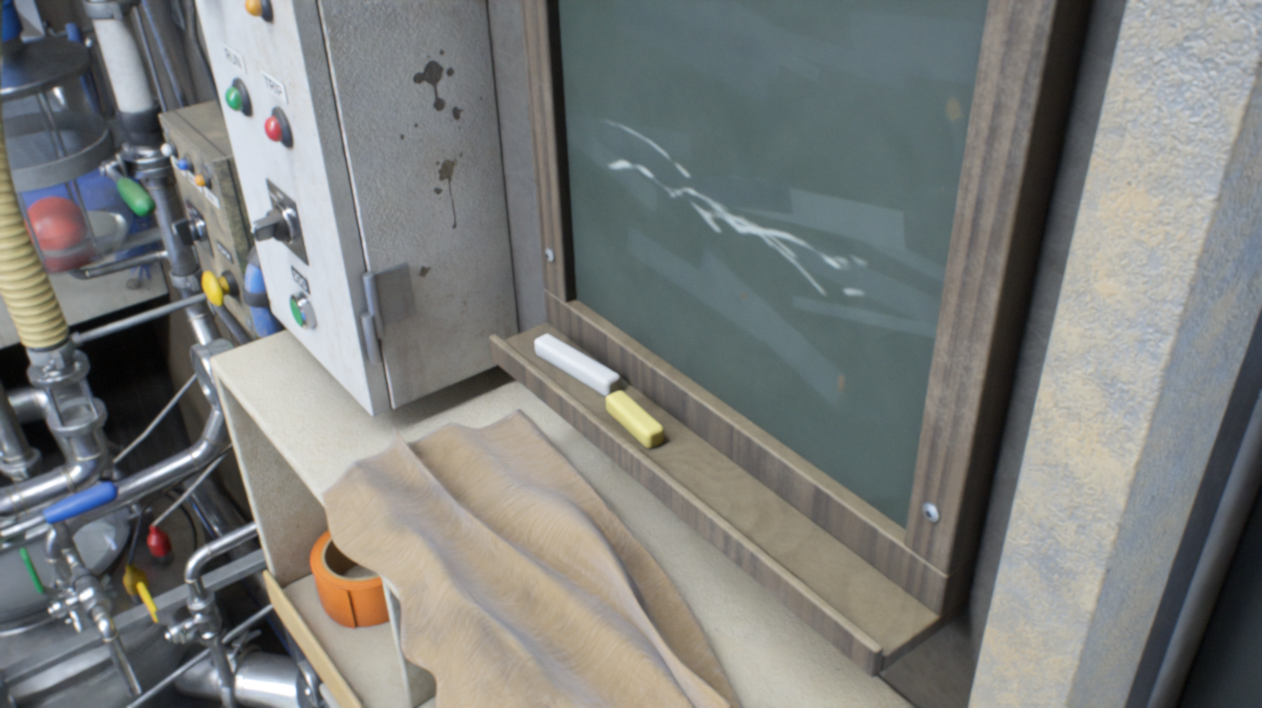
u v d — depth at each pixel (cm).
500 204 81.3
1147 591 52.3
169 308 131.9
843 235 52.3
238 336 154.4
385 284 78.1
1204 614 61.6
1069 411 46.2
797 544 59.8
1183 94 37.6
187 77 139.4
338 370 85.9
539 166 71.3
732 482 64.1
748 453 63.8
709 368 65.6
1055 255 44.7
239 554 197.3
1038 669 53.3
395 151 74.1
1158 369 42.1
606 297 72.4
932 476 52.0
